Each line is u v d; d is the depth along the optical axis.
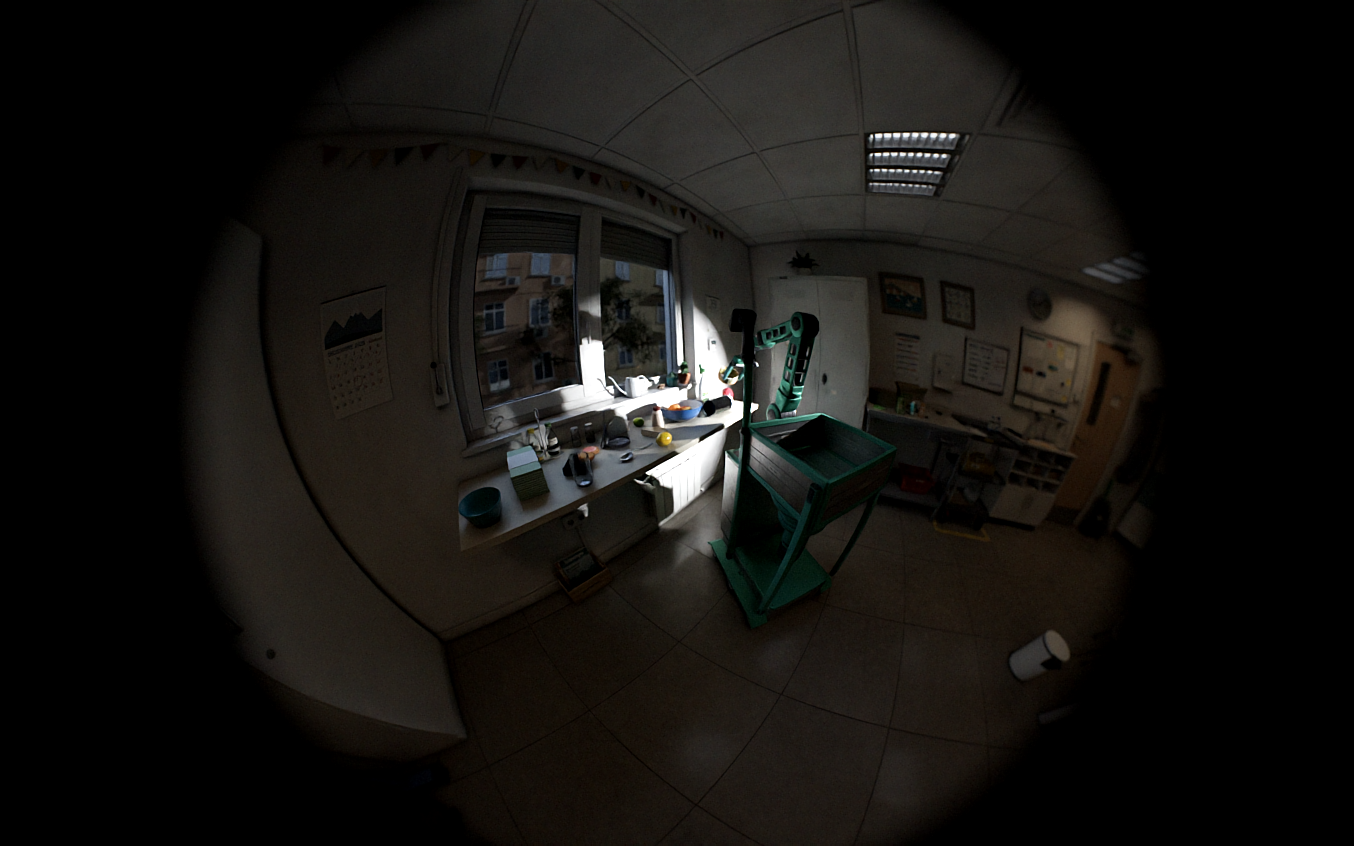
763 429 0.901
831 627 0.631
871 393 1.461
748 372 0.775
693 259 1.433
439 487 0.543
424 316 0.407
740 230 1.666
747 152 0.586
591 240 0.940
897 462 1.550
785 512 0.719
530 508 0.553
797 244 1.674
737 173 0.799
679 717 0.339
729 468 1.130
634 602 1.006
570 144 0.448
